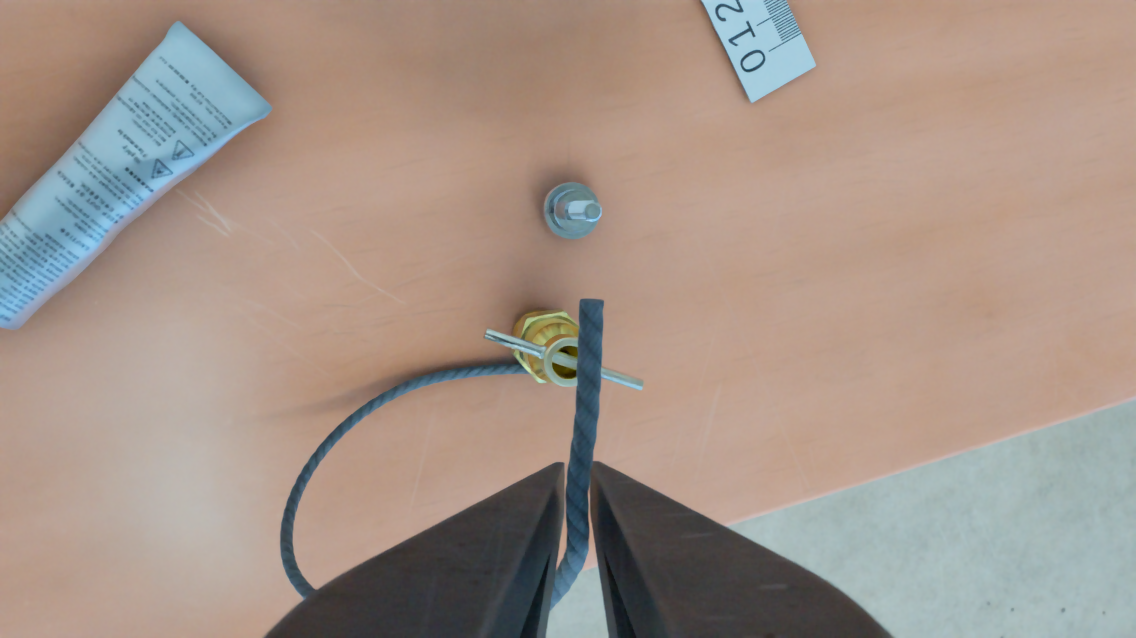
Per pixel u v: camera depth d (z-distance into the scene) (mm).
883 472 338
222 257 276
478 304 296
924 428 339
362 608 82
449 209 290
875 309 329
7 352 266
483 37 286
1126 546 1427
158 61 253
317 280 283
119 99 250
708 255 312
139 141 250
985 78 327
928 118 324
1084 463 1389
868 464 336
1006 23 326
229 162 273
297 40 273
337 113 278
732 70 305
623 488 125
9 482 270
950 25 321
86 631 281
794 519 1287
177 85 253
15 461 270
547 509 120
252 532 288
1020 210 337
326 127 278
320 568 295
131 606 283
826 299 324
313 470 270
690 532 104
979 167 331
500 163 292
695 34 301
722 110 306
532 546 106
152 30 264
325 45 275
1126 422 1397
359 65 278
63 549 276
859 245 324
